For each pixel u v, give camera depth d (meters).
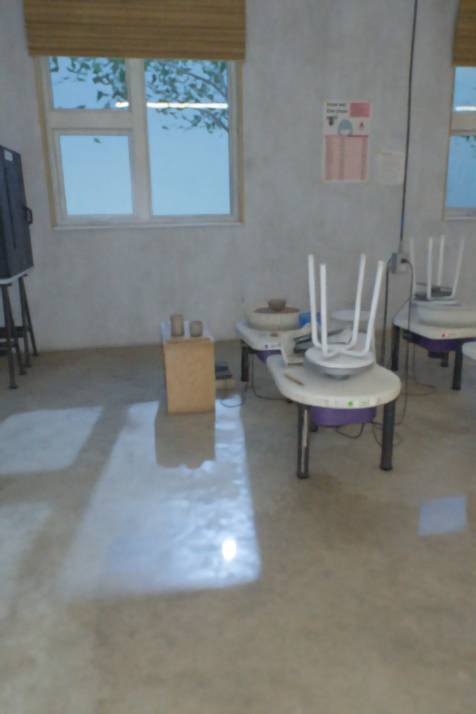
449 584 1.763
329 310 5.068
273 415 3.199
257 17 4.315
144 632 1.588
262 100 4.484
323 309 2.287
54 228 4.449
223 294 4.855
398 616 1.631
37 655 1.513
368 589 1.747
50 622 1.633
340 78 4.544
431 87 4.692
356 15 4.437
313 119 4.593
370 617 1.629
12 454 2.754
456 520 2.115
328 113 4.600
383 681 1.411
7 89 4.148
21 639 1.571
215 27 4.229
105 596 1.738
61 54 4.127
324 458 2.649
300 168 4.681
